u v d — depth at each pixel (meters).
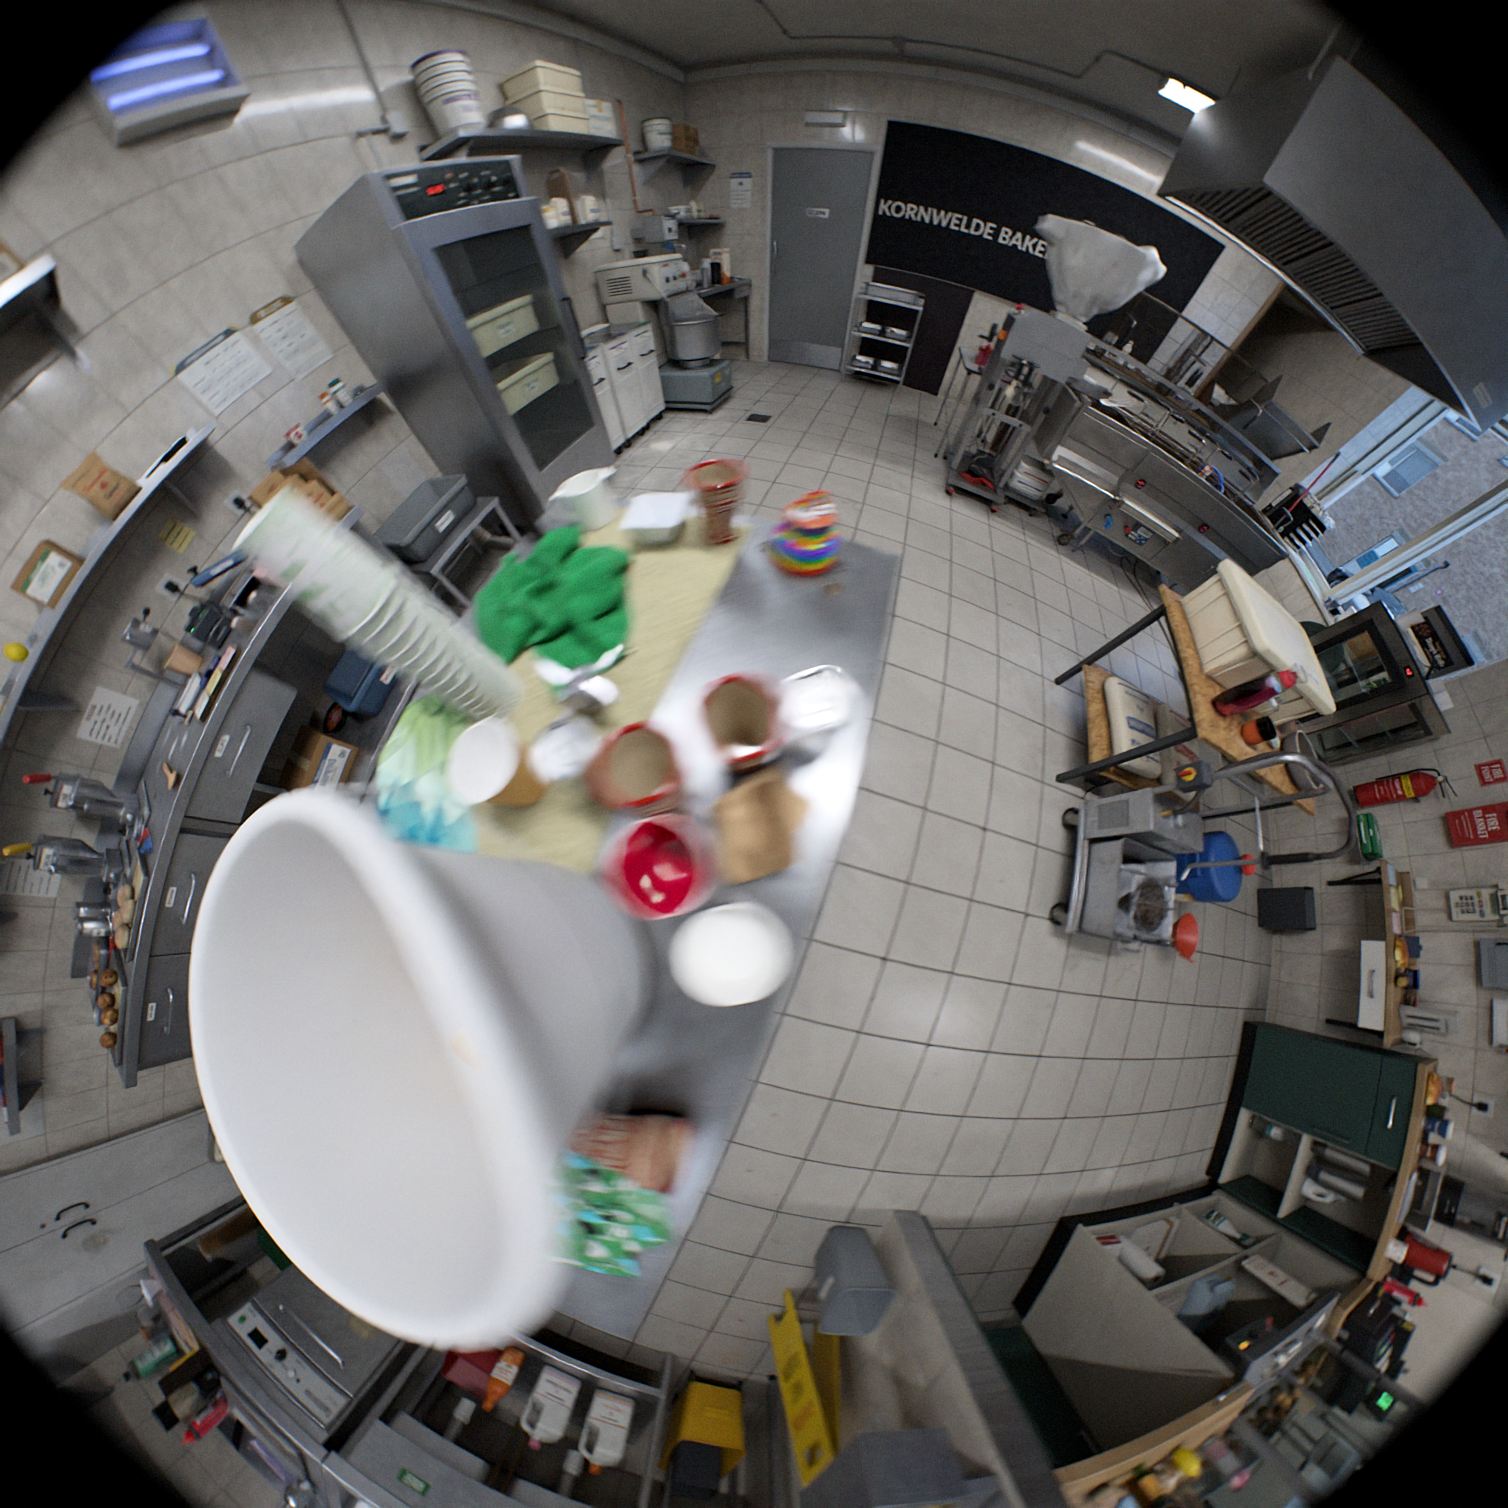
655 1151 0.208
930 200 0.993
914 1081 0.936
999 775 1.302
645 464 1.999
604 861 0.360
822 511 0.412
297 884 0.128
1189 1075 0.758
